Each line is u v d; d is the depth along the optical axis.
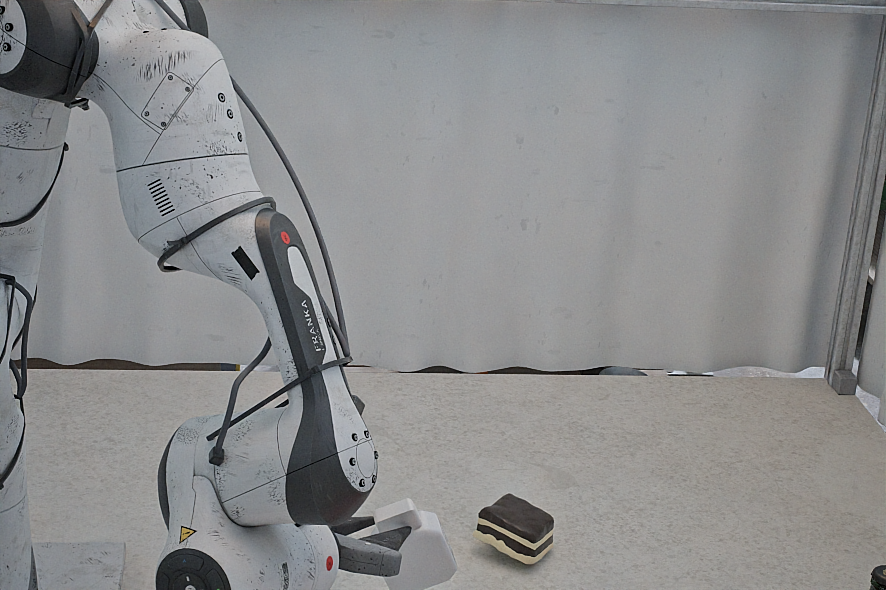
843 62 2.244
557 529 1.948
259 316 2.298
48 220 2.216
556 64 2.216
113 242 2.247
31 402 2.175
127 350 2.311
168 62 1.315
